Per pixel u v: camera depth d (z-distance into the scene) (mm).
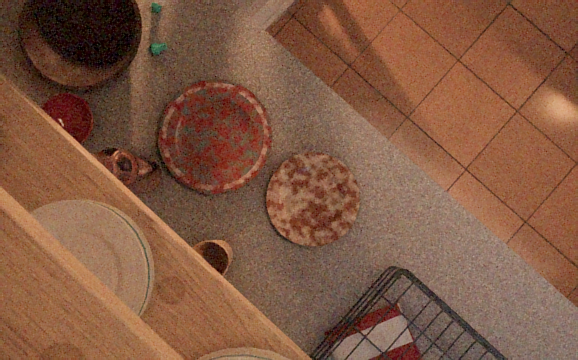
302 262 1085
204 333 695
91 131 1057
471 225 1081
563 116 1996
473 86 2009
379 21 2031
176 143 1088
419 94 2012
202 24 1116
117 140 1107
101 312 382
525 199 1982
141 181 963
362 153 1094
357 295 1078
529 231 1975
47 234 406
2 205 389
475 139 1998
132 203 707
